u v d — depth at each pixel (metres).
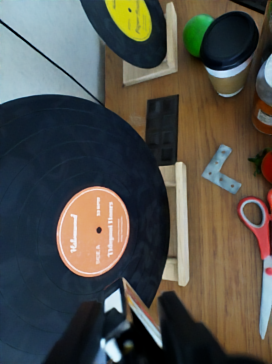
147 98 0.398
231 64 0.242
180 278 0.316
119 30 0.299
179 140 0.365
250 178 0.312
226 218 0.322
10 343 0.161
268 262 0.288
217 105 0.341
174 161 0.362
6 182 0.166
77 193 0.215
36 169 0.185
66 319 0.197
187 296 0.339
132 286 0.268
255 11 0.327
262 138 0.309
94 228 0.228
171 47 0.352
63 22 0.378
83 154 0.223
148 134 0.387
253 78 0.321
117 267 0.250
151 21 0.344
